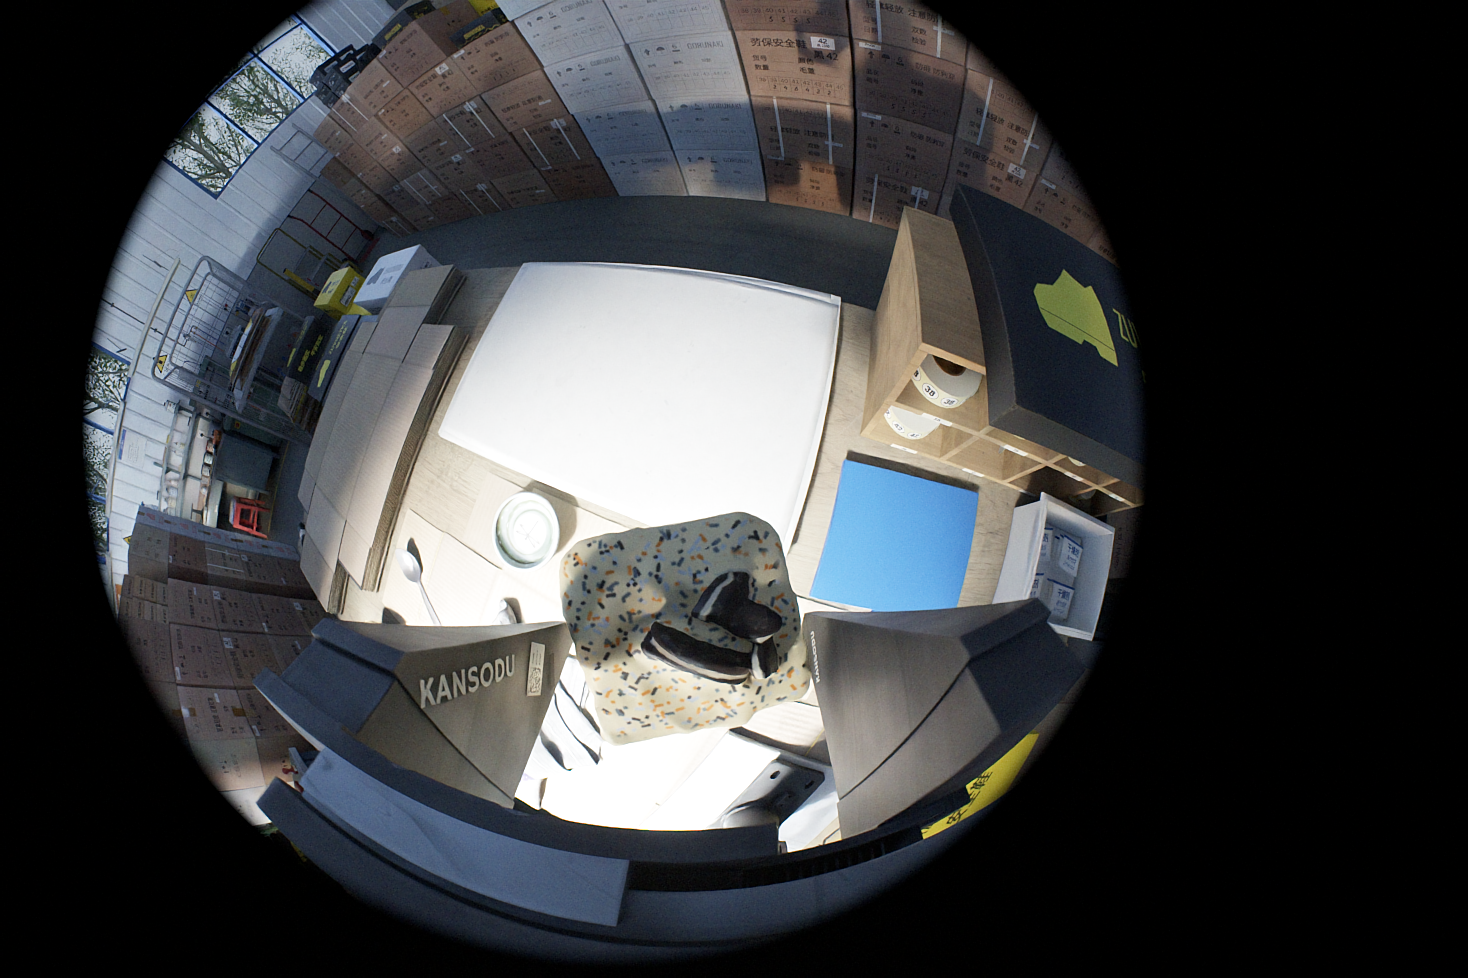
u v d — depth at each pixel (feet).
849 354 1.214
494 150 5.167
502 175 5.897
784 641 0.323
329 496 1.961
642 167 4.950
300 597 5.571
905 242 0.663
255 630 3.317
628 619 0.369
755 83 2.658
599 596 0.382
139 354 3.340
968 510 0.834
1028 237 0.355
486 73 3.278
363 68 2.925
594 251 5.556
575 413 1.478
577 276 1.718
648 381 1.405
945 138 1.828
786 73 2.311
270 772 1.515
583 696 1.173
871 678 0.177
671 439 1.306
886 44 1.218
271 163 5.777
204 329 6.050
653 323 1.475
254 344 4.150
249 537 5.608
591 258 5.523
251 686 2.245
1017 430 0.395
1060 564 0.526
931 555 0.861
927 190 2.744
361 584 1.614
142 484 4.188
